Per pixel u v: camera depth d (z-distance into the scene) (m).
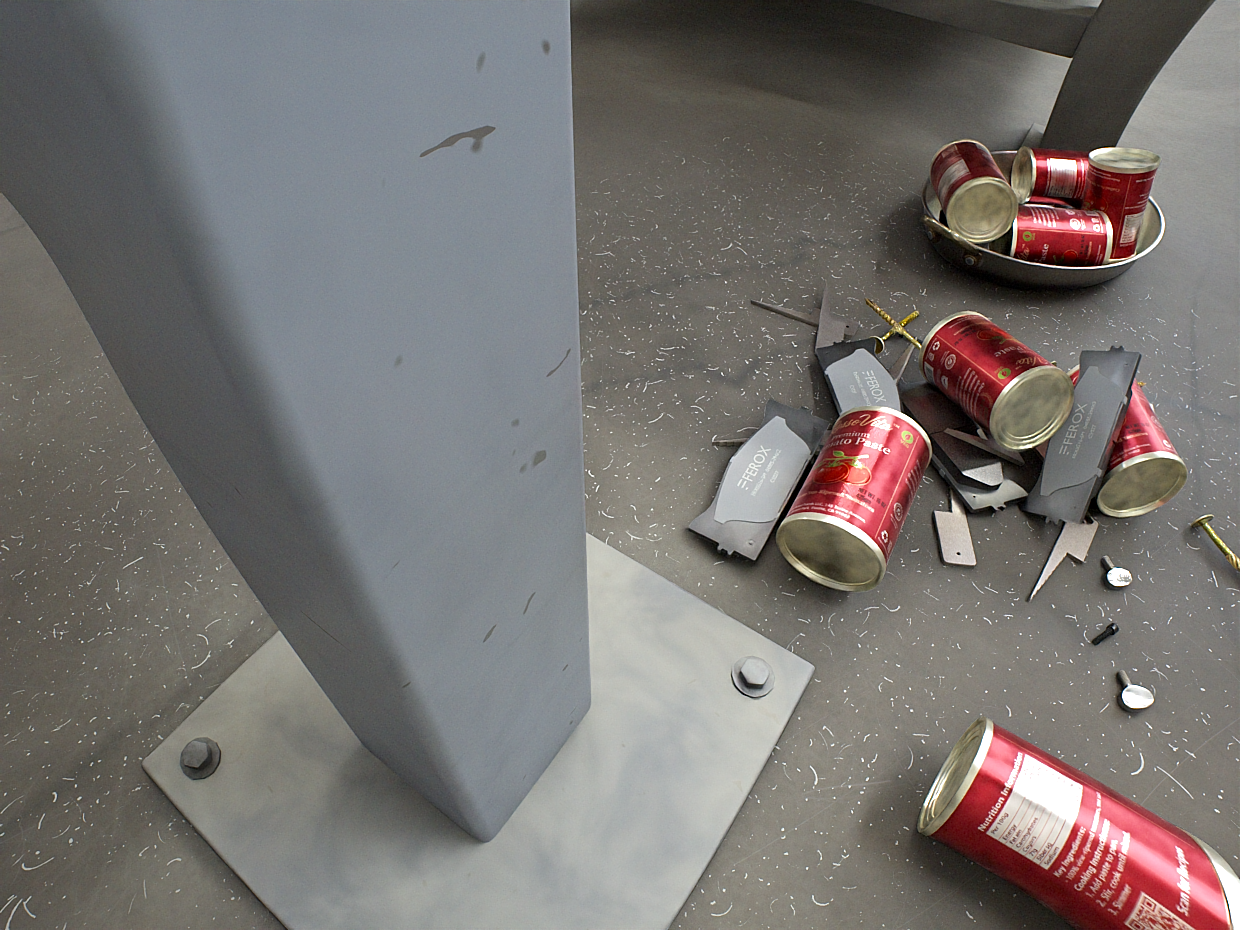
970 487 0.541
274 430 0.131
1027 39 0.893
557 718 0.365
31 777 0.391
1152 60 0.821
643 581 0.479
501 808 0.351
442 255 0.147
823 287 0.737
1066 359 0.664
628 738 0.408
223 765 0.389
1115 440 0.506
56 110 0.098
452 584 0.210
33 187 0.130
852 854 0.375
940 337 0.593
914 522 0.531
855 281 0.745
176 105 0.088
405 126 0.124
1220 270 0.787
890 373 0.600
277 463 0.139
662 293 0.728
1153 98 1.174
